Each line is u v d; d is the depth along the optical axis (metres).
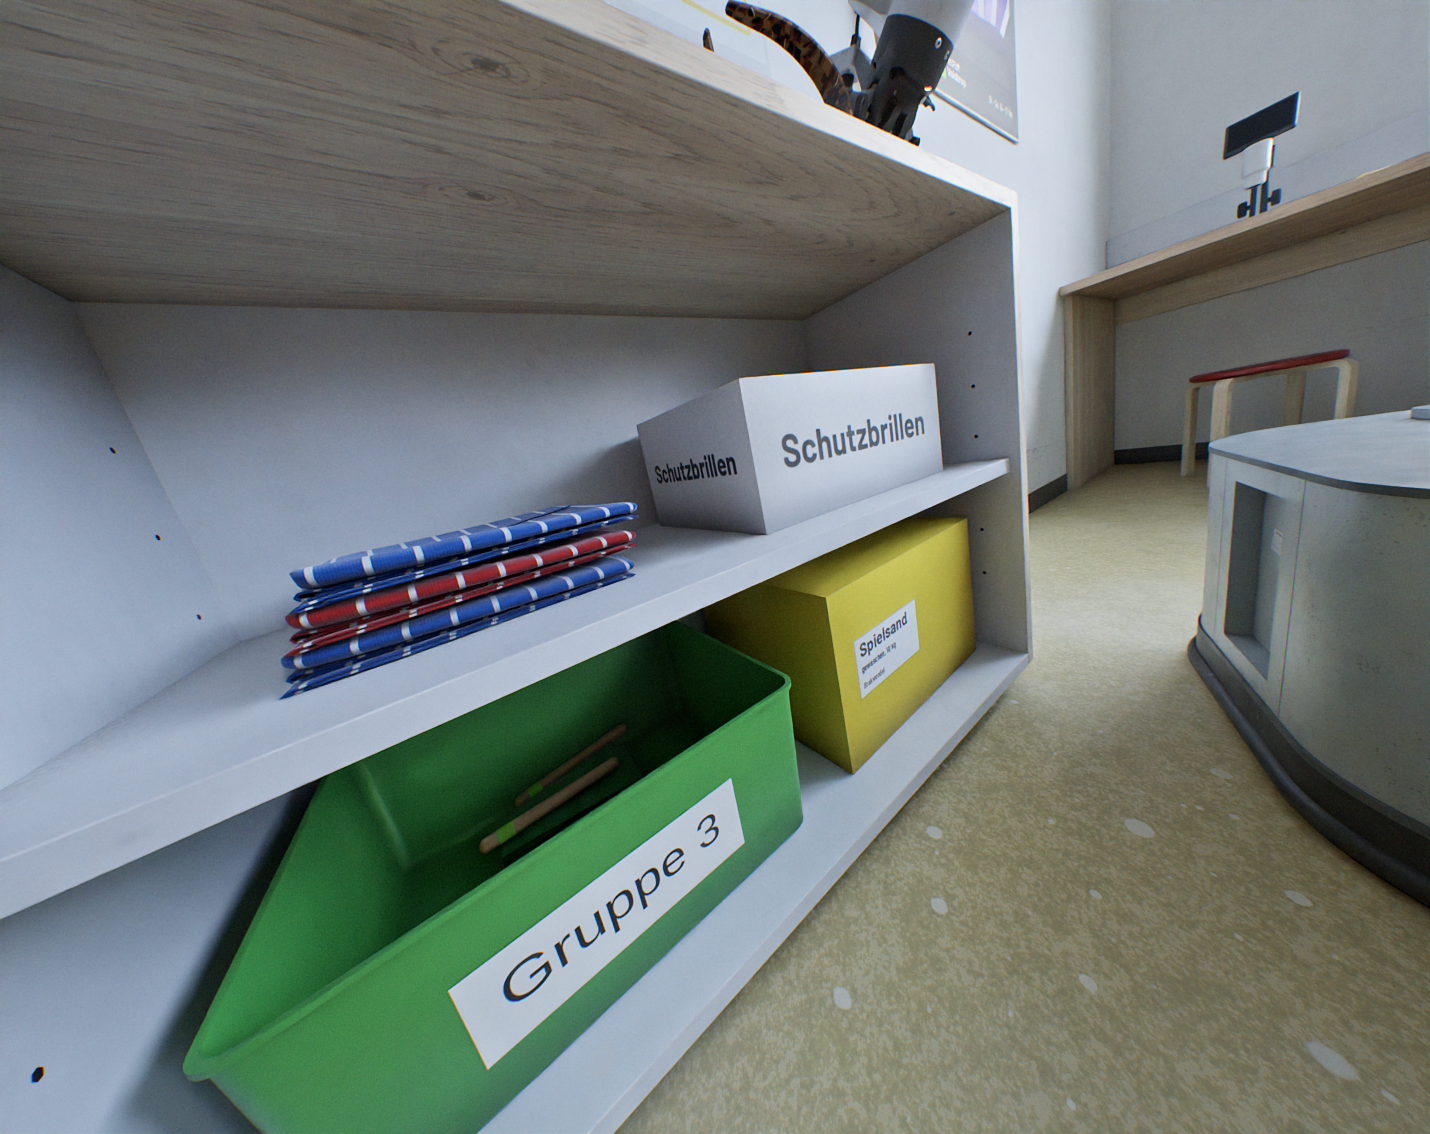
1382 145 1.182
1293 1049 0.238
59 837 0.125
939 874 0.364
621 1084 0.237
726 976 0.277
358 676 0.209
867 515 0.348
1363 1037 0.237
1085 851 0.359
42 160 0.192
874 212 0.391
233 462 0.340
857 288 0.595
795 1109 0.252
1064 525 1.206
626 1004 0.273
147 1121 0.174
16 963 0.152
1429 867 0.278
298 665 0.199
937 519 0.563
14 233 0.227
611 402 0.520
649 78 0.211
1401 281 1.241
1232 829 0.353
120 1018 0.177
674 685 0.572
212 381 0.330
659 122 0.240
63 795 0.149
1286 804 0.364
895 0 0.387
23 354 0.240
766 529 0.345
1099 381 1.673
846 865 0.344
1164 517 1.109
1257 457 0.397
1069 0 1.309
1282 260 1.374
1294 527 0.346
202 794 0.141
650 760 0.492
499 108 0.211
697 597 0.254
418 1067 0.206
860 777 0.412
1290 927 0.287
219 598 0.340
